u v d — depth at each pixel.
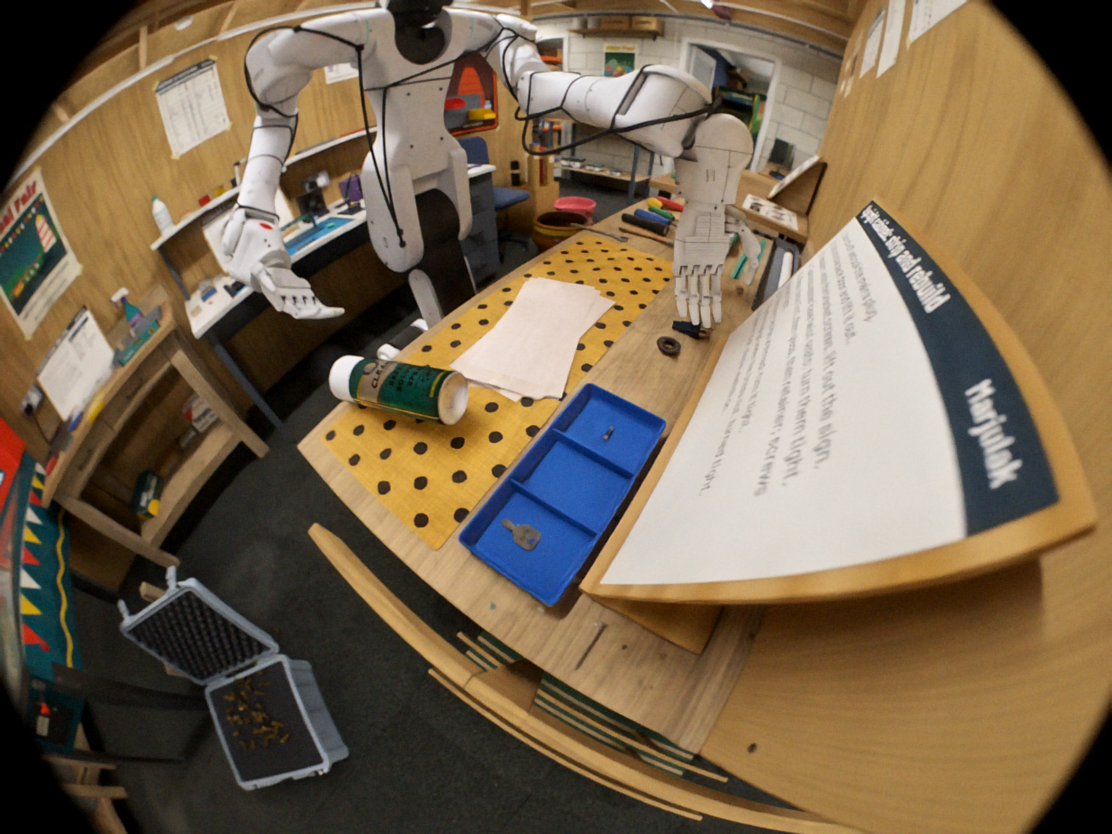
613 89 0.266
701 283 0.441
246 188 0.332
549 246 2.079
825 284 0.247
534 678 0.345
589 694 0.246
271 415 1.194
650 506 0.312
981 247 0.079
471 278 0.788
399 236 0.553
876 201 0.210
